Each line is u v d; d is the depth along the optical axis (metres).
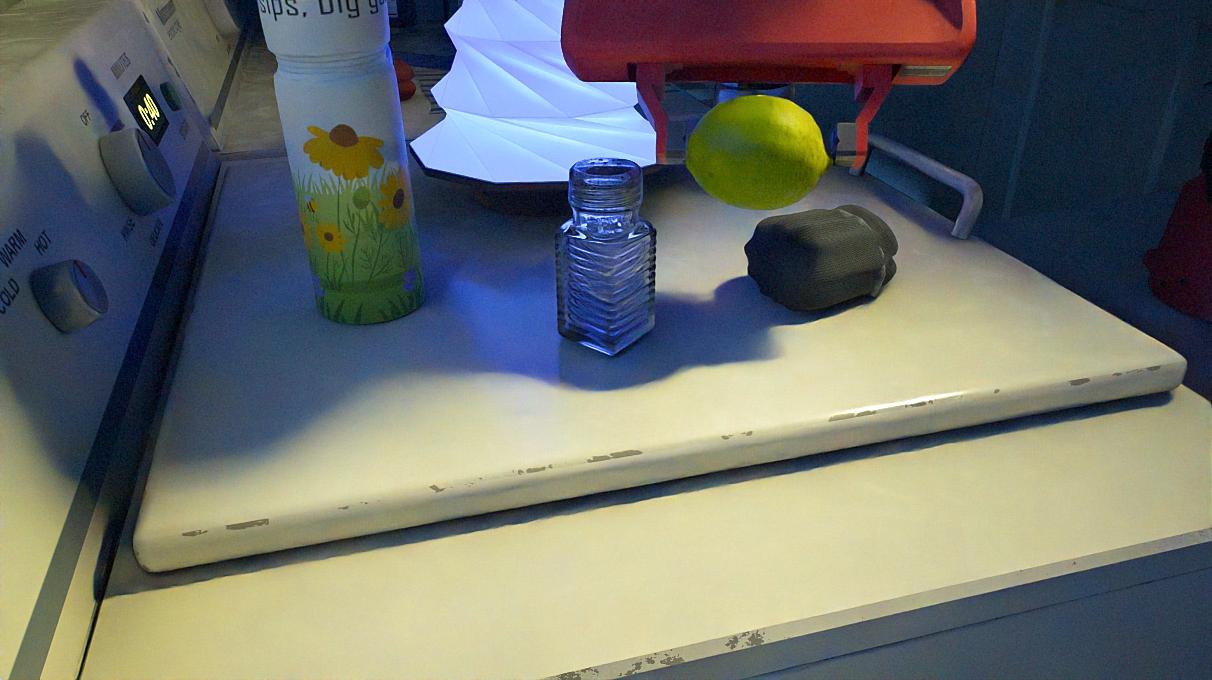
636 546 0.385
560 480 0.398
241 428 0.422
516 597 0.359
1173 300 0.763
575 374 0.464
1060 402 0.462
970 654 0.382
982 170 2.051
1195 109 1.513
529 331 0.505
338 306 0.508
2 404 0.349
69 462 0.380
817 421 0.428
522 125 0.610
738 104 0.439
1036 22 1.830
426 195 0.703
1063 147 1.817
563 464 0.399
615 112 0.641
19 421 0.356
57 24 0.648
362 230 0.486
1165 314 0.753
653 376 0.461
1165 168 1.585
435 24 1.522
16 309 0.388
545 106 0.607
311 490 0.381
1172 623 0.414
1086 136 1.754
